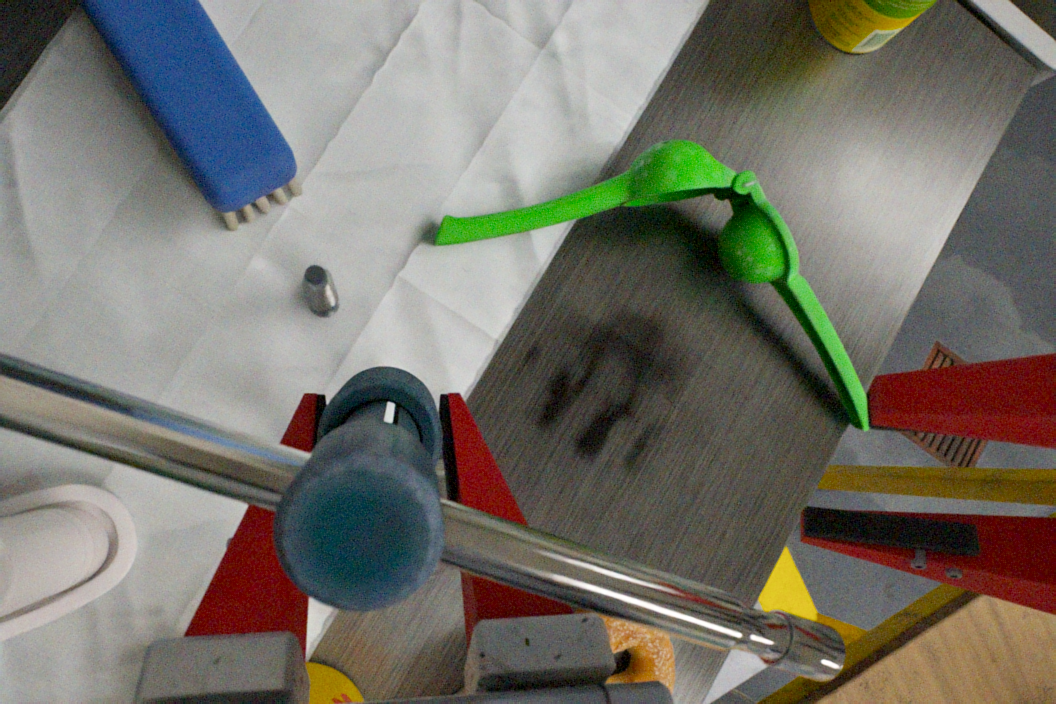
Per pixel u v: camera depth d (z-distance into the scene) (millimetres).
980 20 498
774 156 445
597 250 421
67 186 364
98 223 366
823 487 1025
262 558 121
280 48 386
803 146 450
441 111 403
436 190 402
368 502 78
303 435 146
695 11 435
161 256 372
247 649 105
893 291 461
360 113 394
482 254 406
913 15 421
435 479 91
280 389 382
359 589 80
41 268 361
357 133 393
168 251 373
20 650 356
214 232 377
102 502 347
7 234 358
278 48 386
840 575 1441
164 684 100
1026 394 85
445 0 404
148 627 368
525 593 121
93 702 362
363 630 390
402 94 399
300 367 385
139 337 369
